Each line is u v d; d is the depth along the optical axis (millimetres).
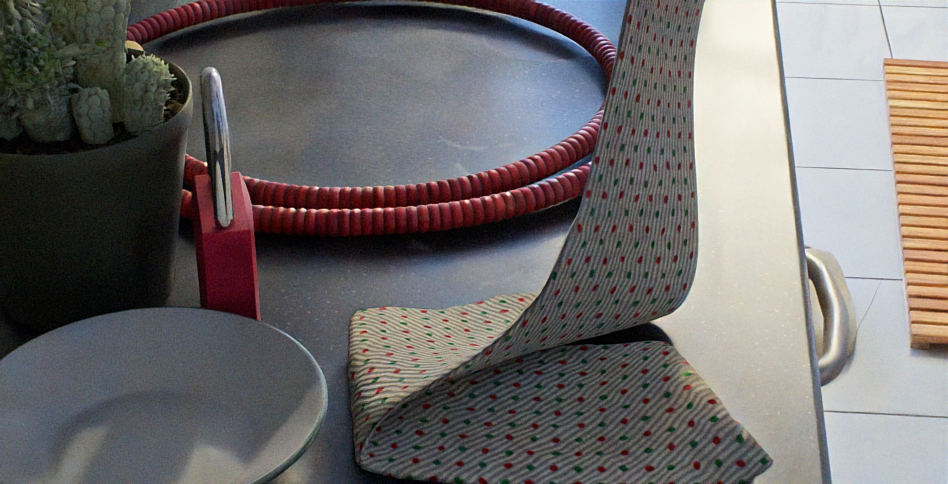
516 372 601
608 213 572
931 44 3002
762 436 577
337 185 720
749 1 875
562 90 792
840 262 2412
